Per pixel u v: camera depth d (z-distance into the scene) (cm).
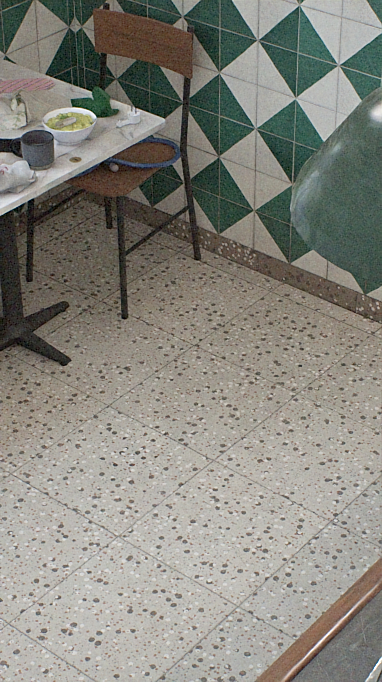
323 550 362.9
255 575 355.5
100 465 391.2
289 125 435.6
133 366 429.8
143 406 413.3
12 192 368.2
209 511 375.4
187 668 330.2
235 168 459.2
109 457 394.0
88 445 398.4
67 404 414.2
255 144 448.7
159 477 386.9
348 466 390.5
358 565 358.4
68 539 366.6
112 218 504.4
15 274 425.6
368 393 418.2
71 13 473.8
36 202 495.4
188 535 367.7
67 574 355.9
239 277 471.6
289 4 414.0
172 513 374.7
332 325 447.9
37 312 447.3
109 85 480.0
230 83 443.5
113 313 453.8
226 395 417.6
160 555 361.5
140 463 391.8
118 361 432.0
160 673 328.9
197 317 451.9
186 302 459.1
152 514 374.4
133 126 400.0
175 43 438.9
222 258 481.6
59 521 372.3
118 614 344.5
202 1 435.5
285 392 418.8
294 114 432.2
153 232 451.9
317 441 399.6
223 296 462.0
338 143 126.3
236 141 453.3
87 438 401.0
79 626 341.2
